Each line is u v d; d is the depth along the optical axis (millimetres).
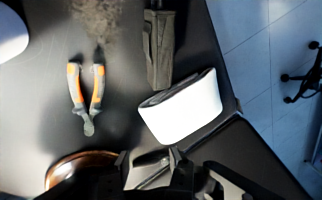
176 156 134
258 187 83
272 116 1708
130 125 429
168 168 586
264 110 1593
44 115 335
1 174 361
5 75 279
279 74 1402
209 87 410
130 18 305
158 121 398
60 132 366
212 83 415
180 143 542
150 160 501
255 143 564
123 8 293
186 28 356
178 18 339
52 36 276
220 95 501
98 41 305
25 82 295
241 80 1260
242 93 1341
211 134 599
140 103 407
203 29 373
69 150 397
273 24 1106
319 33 1333
